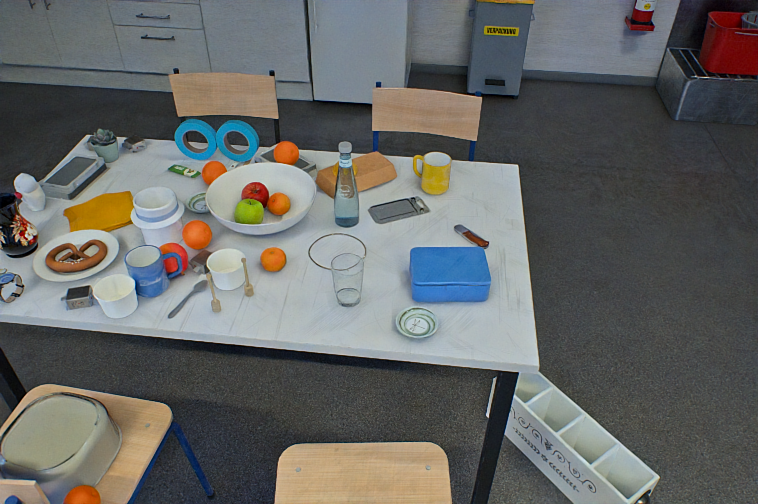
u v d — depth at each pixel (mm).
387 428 2040
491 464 1608
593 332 2377
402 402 2120
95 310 1417
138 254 1450
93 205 1699
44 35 3716
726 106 3605
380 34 3459
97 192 1779
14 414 1535
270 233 1560
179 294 1459
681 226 2897
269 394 2141
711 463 1952
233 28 3550
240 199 1702
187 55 3689
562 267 2666
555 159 3345
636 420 2073
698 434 2033
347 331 1374
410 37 3874
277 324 1388
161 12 3540
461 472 1921
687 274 2638
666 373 2227
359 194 1782
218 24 3545
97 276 1505
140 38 3656
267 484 1885
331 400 2124
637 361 2268
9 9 3637
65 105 3776
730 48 3462
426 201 1759
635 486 1781
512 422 1958
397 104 2250
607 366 2249
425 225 1673
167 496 1852
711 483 1900
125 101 3823
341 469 1428
